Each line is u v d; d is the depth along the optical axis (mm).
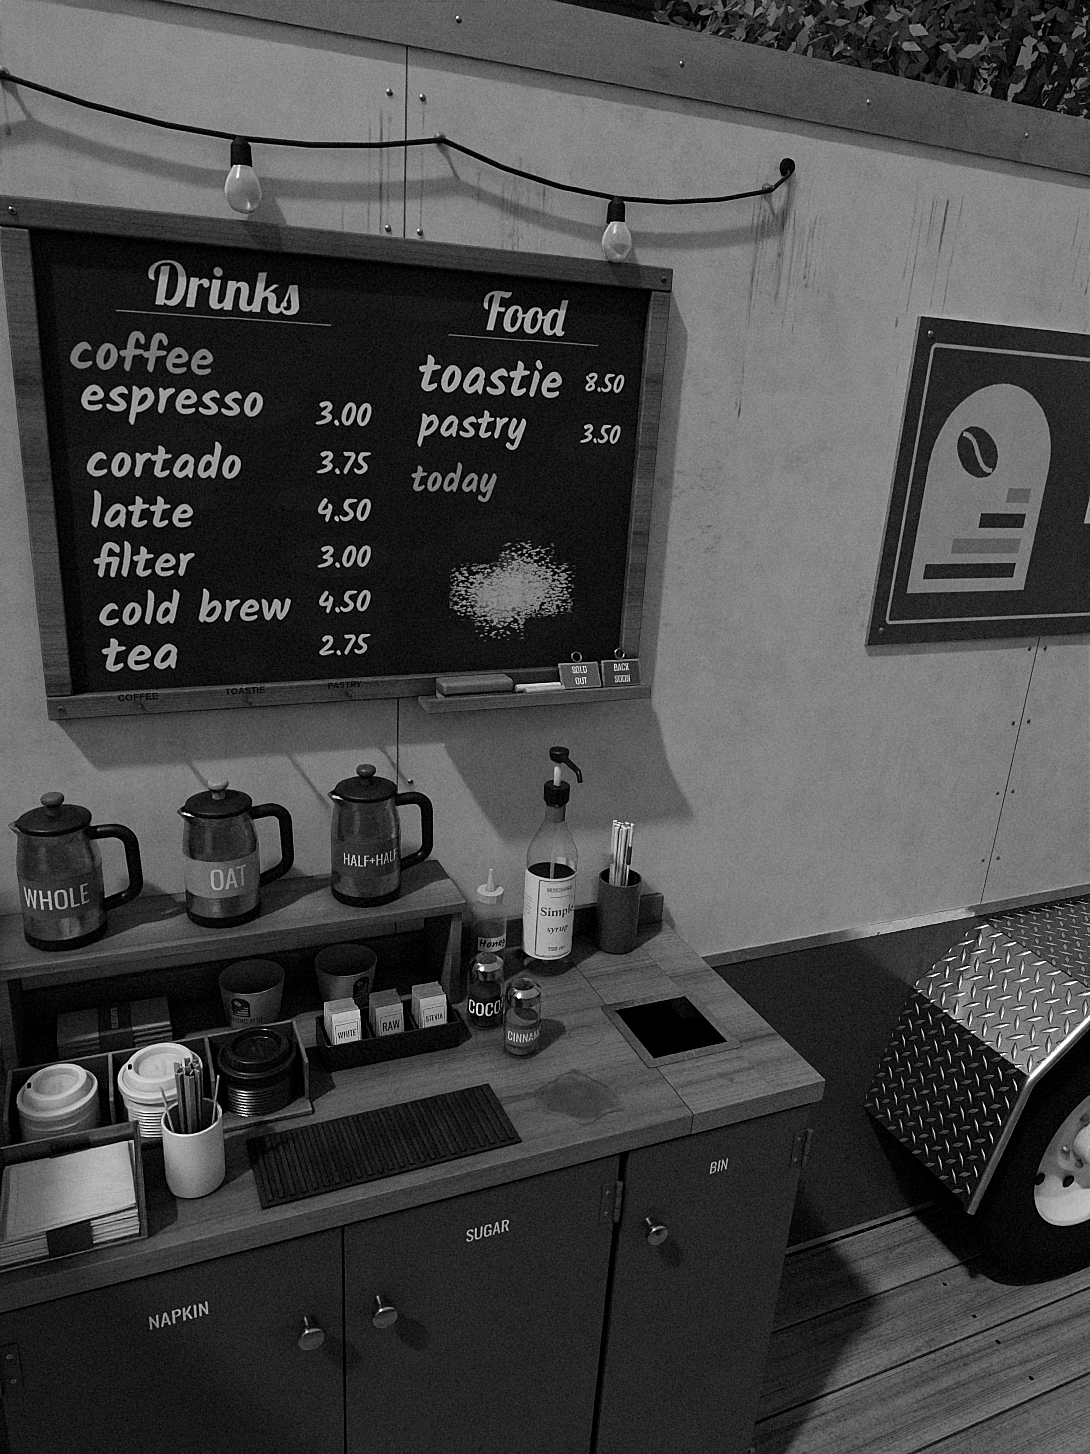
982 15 8019
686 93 1305
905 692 1795
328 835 1453
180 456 1205
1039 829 2058
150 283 1135
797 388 1514
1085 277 1655
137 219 1101
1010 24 7788
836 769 1790
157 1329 1060
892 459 1623
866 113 1409
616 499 1443
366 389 1263
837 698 1739
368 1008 1370
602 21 1238
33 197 1080
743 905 1809
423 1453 1279
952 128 1468
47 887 1195
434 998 1362
